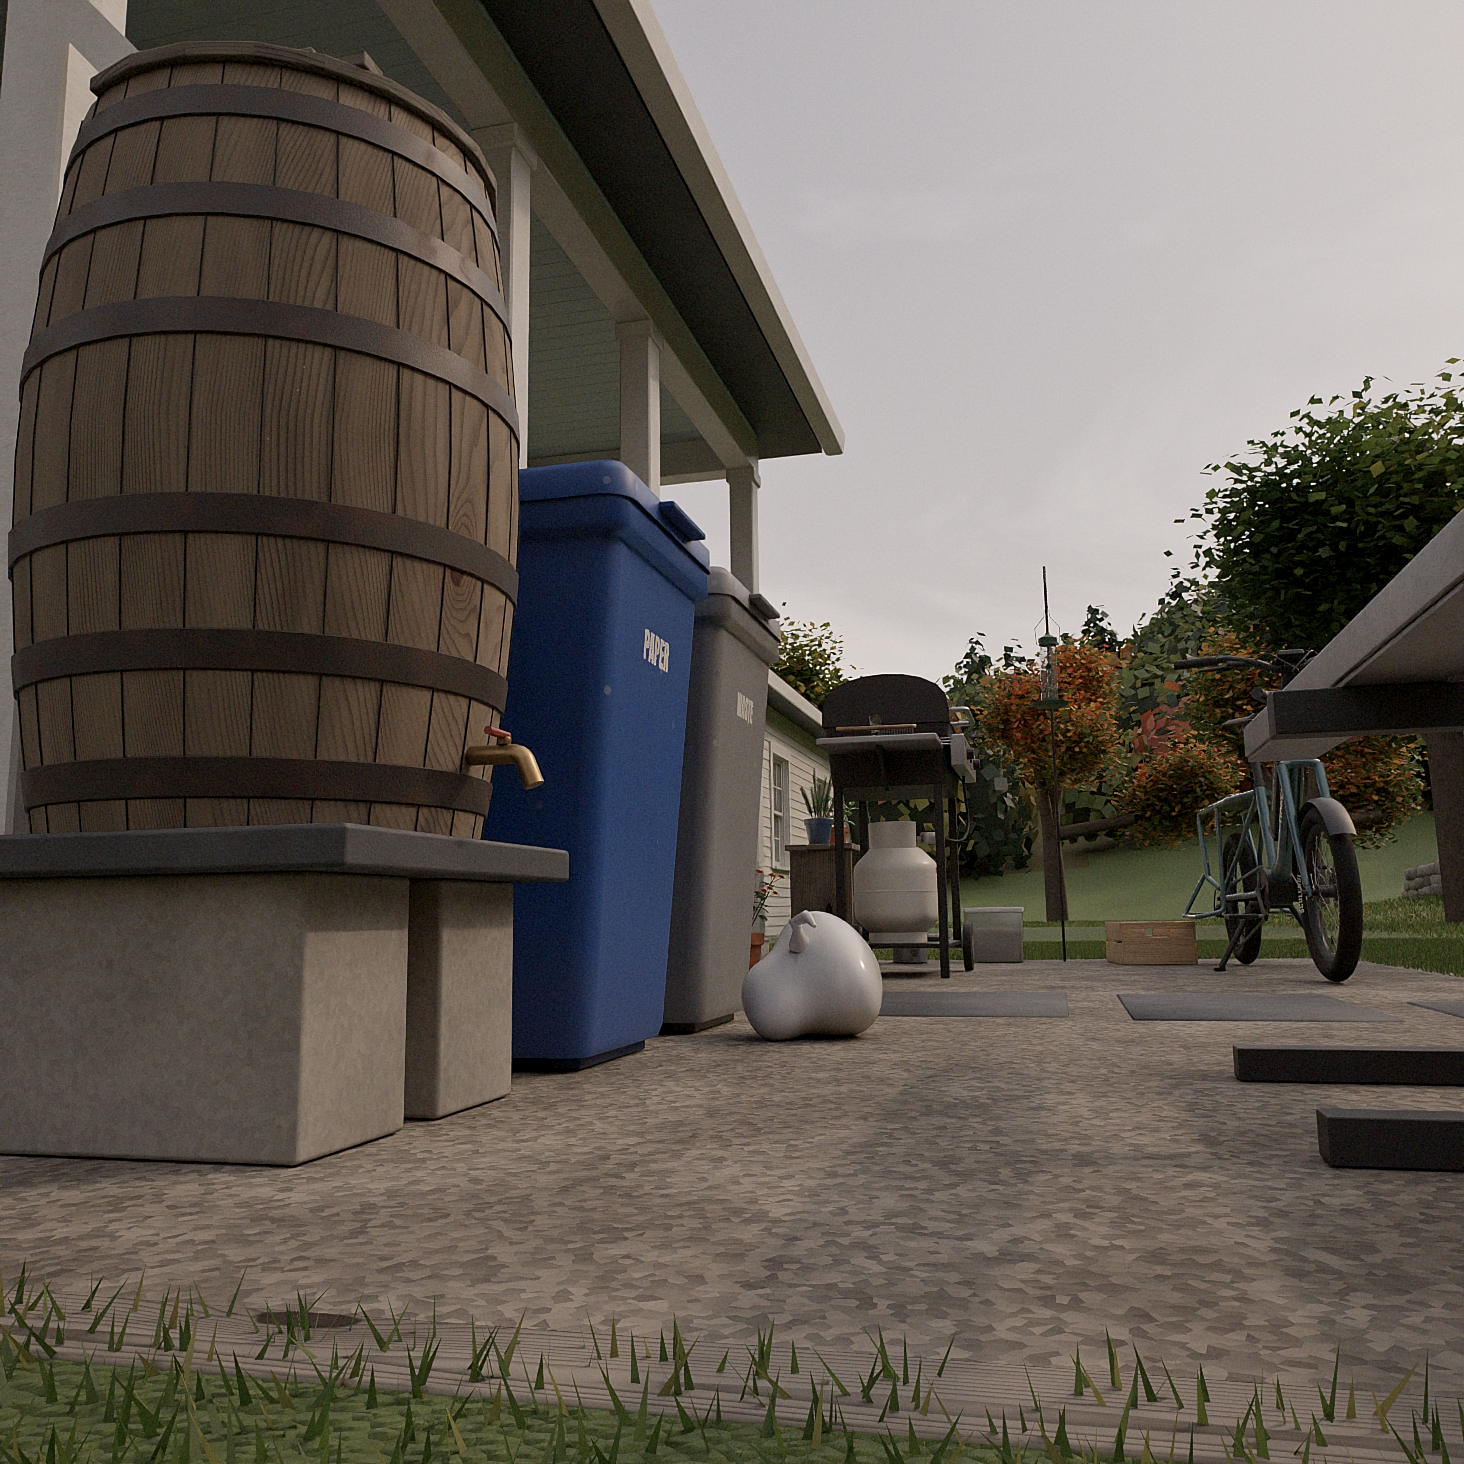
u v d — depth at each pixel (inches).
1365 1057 60.11
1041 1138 46.87
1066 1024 94.62
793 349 189.51
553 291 171.69
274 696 46.69
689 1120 52.18
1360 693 52.49
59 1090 45.83
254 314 47.73
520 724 70.62
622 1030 73.44
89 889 46.73
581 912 68.80
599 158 142.60
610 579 70.64
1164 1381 21.51
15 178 66.40
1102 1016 101.43
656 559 76.55
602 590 70.37
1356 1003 111.57
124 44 62.83
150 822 46.08
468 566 52.22
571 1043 68.16
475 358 54.14
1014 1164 42.08
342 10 118.26
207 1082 44.31
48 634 47.71
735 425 210.95
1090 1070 66.85
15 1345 24.38
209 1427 21.20
